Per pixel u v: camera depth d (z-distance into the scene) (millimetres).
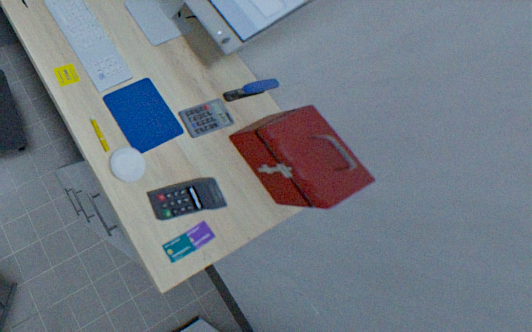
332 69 439
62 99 523
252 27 405
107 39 550
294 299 729
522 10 274
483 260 375
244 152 493
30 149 1245
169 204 441
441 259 416
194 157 499
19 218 1151
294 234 645
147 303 1075
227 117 506
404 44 356
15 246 1117
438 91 347
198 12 481
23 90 1335
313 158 418
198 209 435
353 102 432
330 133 432
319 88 467
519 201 326
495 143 324
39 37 564
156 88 539
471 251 382
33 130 1274
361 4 376
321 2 415
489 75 307
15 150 1241
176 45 573
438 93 347
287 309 779
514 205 330
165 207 441
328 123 437
